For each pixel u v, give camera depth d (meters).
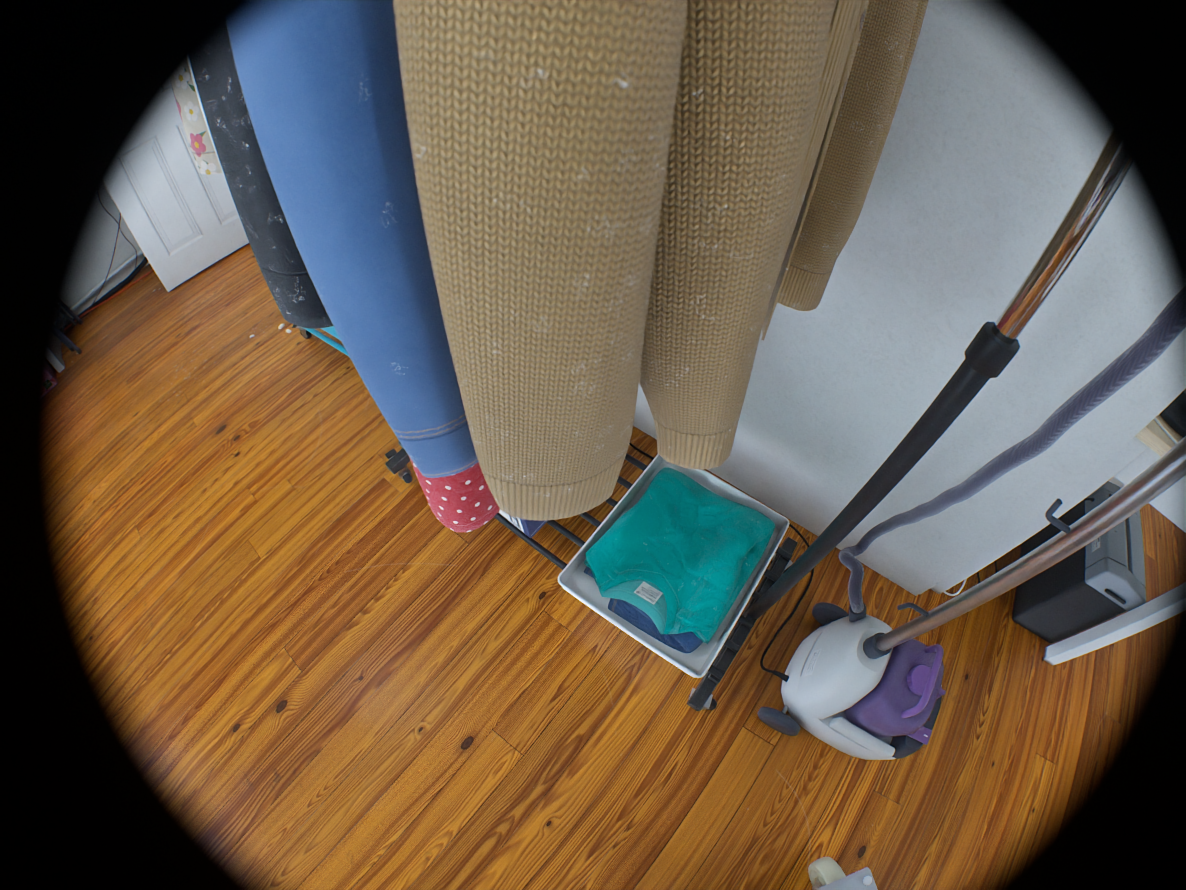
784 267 0.444
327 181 0.170
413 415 0.292
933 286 0.625
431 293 0.235
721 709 0.951
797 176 0.201
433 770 0.837
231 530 1.119
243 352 1.554
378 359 0.254
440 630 1.024
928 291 0.635
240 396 1.419
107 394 1.403
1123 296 0.430
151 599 0.961
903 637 0.644
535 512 0.343
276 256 0.324
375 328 0.236
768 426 1.065
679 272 0.232
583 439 0.275
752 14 0.130
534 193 0.151
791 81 0.154
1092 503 0.921
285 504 1.185
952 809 0.784
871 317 0.730
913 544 1.005
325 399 1.423
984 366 0.323
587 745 0.896
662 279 0.239
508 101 0.126
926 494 0.891
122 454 1.235
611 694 0.965
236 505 1.168
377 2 0.123
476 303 0.195
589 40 0.111
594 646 1.027
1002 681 0.961
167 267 1.738
